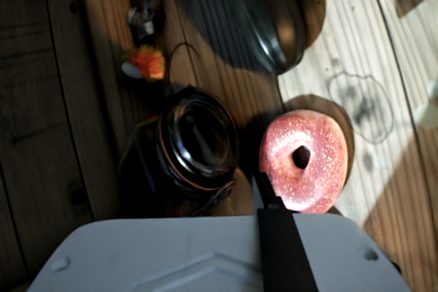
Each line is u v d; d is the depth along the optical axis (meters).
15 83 0.376
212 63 0.348
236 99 0.331
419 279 0.211
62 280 0.060
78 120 0.437
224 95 0.344
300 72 0.265
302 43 0.231
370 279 0.058
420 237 0.206
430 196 0.196
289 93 0.278
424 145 0.194
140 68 0.392
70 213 0.402
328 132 0.237
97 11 0.425
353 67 0.226
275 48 0.225
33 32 0.406
